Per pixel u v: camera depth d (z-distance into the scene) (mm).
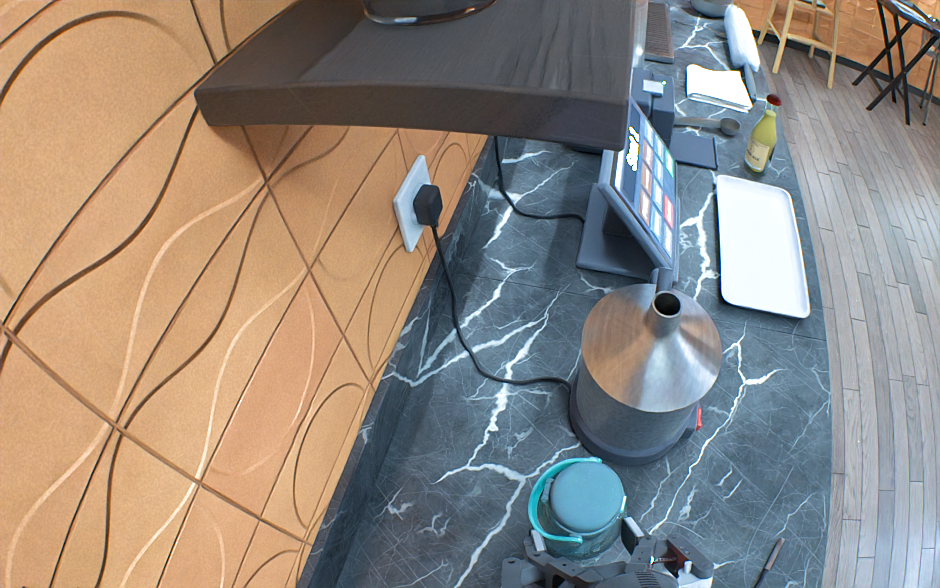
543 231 829
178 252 275
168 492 282
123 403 242
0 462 153
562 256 793
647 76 861
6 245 155
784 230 765
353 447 556
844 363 1497
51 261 184
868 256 1765
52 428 189
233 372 344
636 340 465
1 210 149
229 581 350
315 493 490
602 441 557
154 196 247
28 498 168
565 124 207
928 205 1900
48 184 174
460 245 781
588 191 875
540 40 227
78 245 200
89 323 214
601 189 589
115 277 228
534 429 629
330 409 500
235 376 347
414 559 543
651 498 551
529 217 851
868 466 1243
